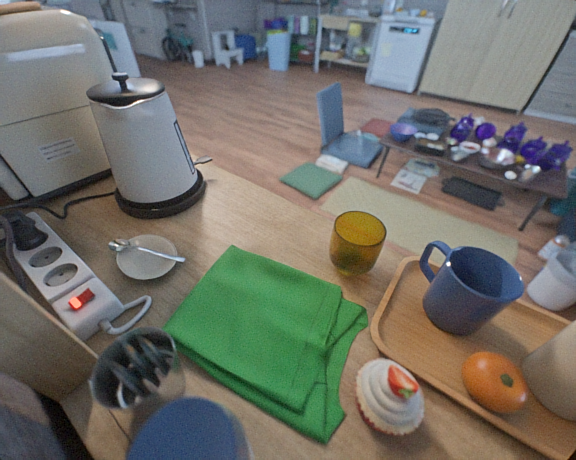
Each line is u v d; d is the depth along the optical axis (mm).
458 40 3209
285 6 4806
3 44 413
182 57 4965
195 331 347
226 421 190
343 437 279
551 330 367
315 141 2651
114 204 556
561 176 1634
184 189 535
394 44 3602
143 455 176
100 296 357
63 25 460
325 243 484
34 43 438
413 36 3433
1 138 455
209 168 666
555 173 1659
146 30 4882
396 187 2087
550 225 1788
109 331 344
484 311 308
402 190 2059
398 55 3641
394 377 257
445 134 2059
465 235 1699
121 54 3087
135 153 450
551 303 1300
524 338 358
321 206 1892
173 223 516
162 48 5010
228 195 585
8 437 213
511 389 274
